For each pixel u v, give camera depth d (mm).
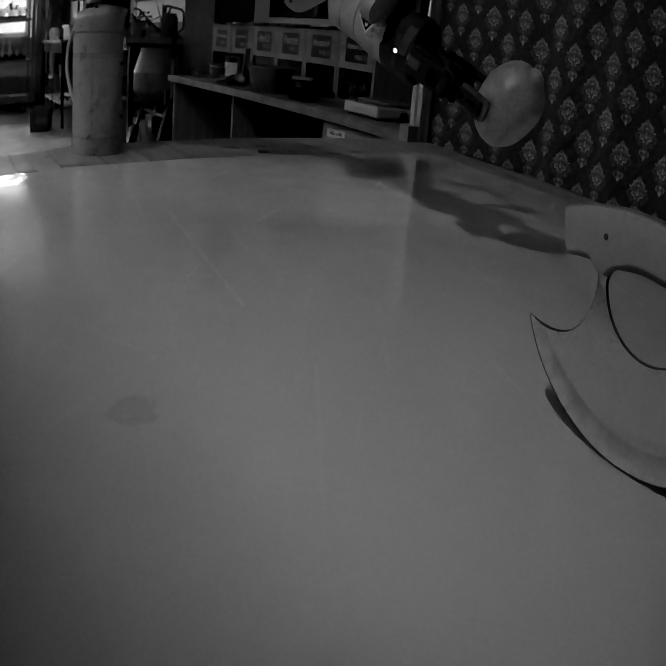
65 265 474
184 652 185
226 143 1109
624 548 251
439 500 274
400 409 343
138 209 644
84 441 276
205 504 252
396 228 697
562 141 1181
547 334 341
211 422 308
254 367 365
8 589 189
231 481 269
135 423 297
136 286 453
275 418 319
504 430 335
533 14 1190
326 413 330
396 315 465
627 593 225
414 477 288
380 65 2222
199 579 215
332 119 2021
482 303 514
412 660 194
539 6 1176
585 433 326
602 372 310
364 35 678
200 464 276
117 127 918
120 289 444
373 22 633
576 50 1113
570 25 1113
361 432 318
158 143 1045
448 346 427
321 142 1255
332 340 412
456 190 967
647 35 972
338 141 1301
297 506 260
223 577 218
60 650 173
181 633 192
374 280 530
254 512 253
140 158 908
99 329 382
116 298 428
